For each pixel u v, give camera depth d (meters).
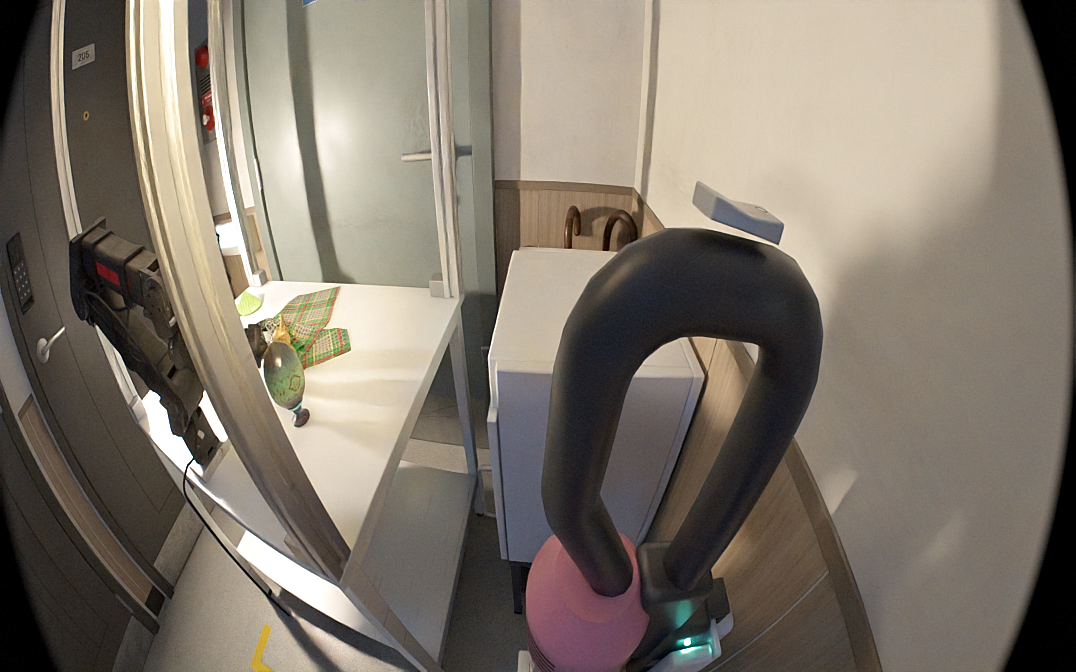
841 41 0.145
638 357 0.098
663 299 0.089
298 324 0.634
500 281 1.079
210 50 0.505
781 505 0.242
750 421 0.120
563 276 0.663
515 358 0.472
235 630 0.627
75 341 0.288
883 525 0.113
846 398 0.175
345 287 0.818
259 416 0.205
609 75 0.787
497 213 0.982
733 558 0.311
